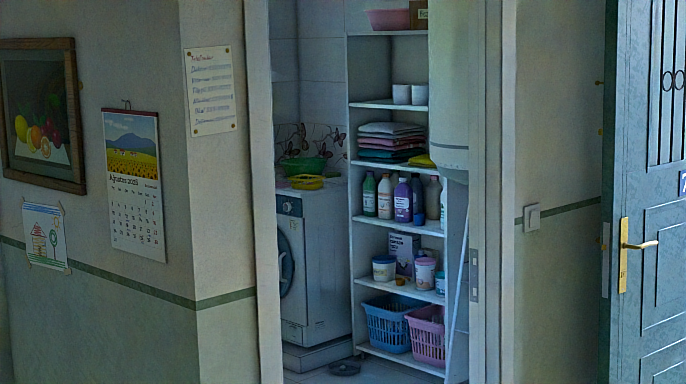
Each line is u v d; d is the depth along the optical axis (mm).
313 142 5545
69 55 2421
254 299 2302
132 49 2229
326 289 4975
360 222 4950
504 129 2905
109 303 2498
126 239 2366
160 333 2322
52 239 2696
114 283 2462
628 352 3242
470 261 3057
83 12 2378
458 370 4597
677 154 3348
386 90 4974
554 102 3087
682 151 3342
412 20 4428
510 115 2918
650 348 3338
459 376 4608
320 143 5500
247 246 2268
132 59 2235
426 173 4899
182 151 2132
